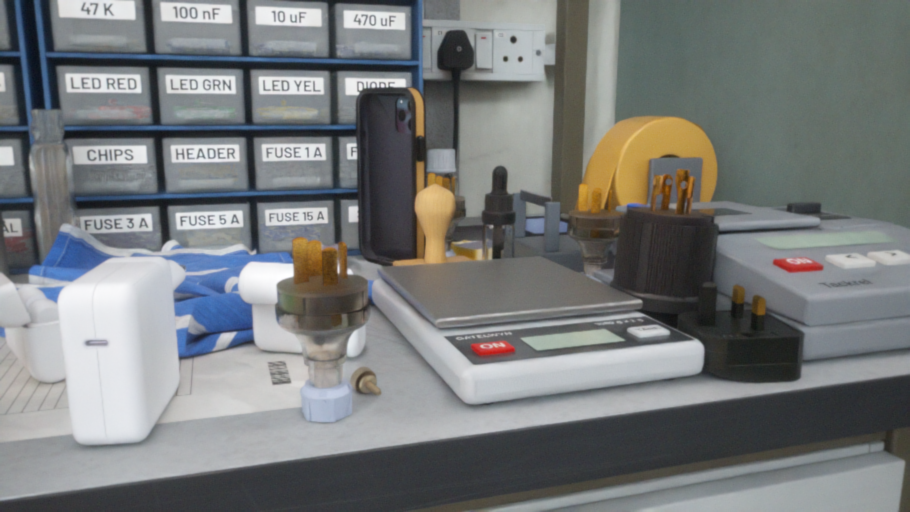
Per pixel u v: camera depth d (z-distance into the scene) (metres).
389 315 0.451
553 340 0.362
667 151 0.617
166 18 0.594
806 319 0.383
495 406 0.339
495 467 0.315
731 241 0.461
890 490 0.448
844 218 0.545
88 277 0.295
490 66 0.862
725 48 0.747
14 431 0.310
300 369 0.385
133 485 0.269
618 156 0.608
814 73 0.639
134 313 0.285
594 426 0.327
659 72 0.859
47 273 0.522
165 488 0.273
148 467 0.280
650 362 0.355
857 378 0.376
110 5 0.580
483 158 0.931
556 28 0.893
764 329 0.379
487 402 0.333
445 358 0.350
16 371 0.380
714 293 0.382
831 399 0.369
